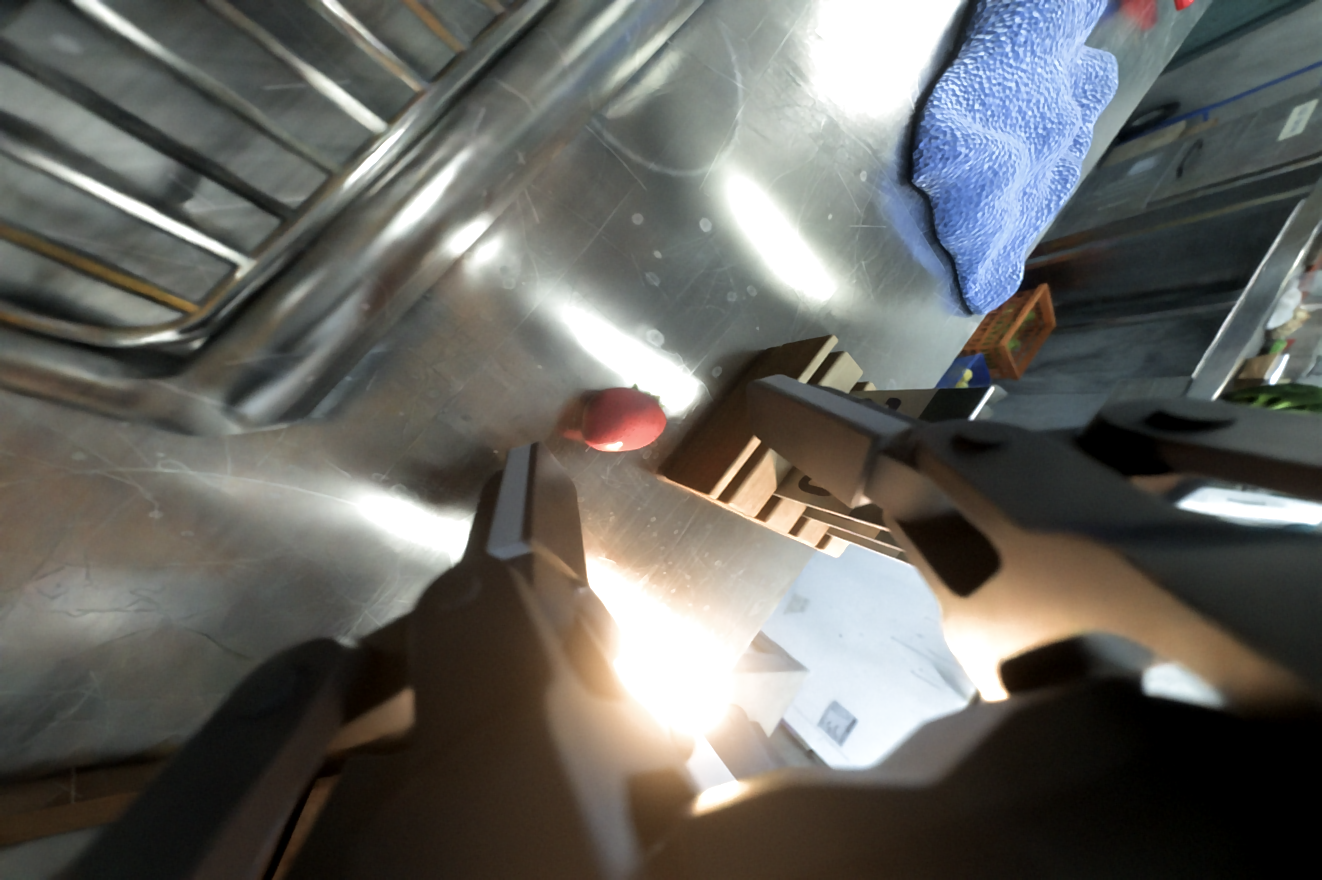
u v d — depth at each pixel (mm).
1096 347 1471
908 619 880
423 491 86
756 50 95
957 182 136
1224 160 1039
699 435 119
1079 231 1248
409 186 53
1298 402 701
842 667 914
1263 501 811
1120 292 1378
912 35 119
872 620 933
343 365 66
